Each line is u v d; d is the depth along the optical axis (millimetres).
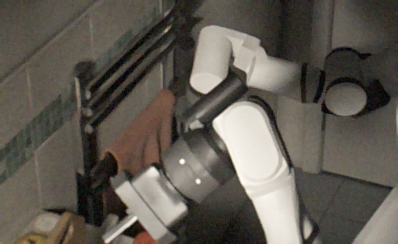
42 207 2183
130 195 1421
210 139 1419
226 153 1422
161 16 2407
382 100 1986
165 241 1424
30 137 2083
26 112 2050
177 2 2473
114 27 2363
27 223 2116
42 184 2167
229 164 1421
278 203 1414
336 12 3513
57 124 2187
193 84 1967
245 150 1395
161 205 1422
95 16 2263
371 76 1988
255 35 3362
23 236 1970
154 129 2411
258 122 1398
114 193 2375
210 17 2954
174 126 2636
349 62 2015
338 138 3719
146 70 2356
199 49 1985
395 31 3467
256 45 2009
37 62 2057
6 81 1952
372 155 3700
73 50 2195
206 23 2933
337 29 3538
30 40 2034
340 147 3732
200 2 2860
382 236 1464
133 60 2304
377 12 3461
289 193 1422
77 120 2127
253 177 1393
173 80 2576
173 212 1421
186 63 1997
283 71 1996
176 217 1421
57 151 2207
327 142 3742
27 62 2017
